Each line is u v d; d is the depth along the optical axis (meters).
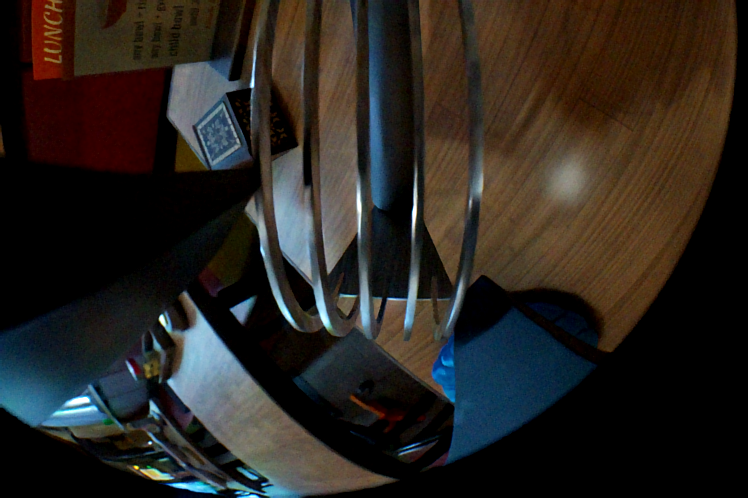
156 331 0.542
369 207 0.054
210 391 0.458
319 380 1.239
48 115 0.694
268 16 0.066
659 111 0.101
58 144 0.736
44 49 0.224
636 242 0.099
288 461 0.315
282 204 0.283
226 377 0.400
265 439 0.351
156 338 0.528
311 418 0.299
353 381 1.094
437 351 0.178
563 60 0.137
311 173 0.055
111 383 1.465
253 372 0.356
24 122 0.669
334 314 0.067
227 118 0.258
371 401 0.939
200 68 0.361
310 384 1.284
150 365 0.574
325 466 0.254
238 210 0.053
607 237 0.113
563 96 0.137
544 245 0.139
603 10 0.122
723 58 0.067
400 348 0.199
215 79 0.342
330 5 0.237
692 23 0.086
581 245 0.123
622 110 0.115
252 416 0.365
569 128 0.135
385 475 0.180
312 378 1.272
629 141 0.112
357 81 0.055
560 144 0.138
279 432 0.320
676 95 0.094
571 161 0.133
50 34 0.223
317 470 0.266
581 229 0.125
